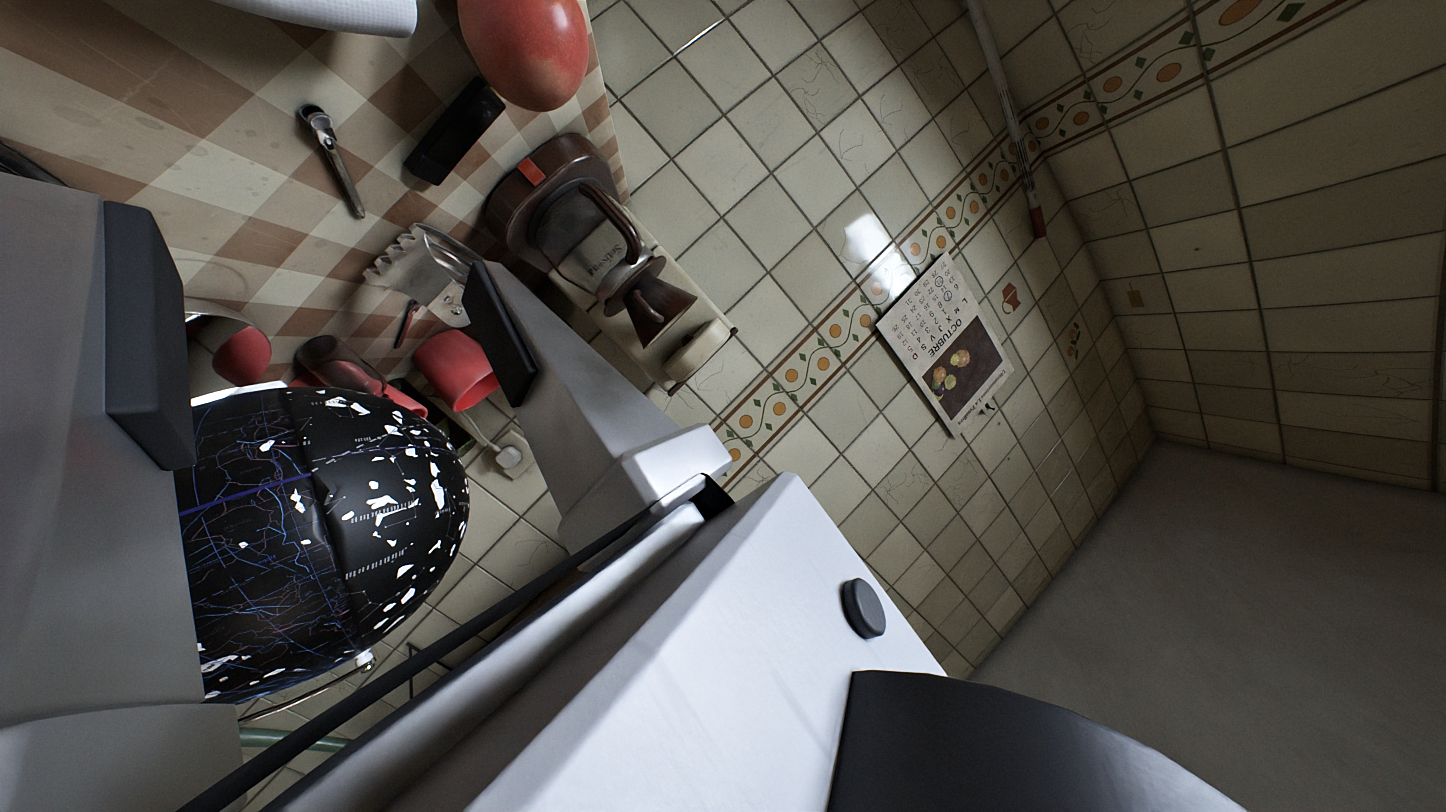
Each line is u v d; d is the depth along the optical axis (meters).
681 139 0.571
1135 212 0.686
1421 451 0.592
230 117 0.124
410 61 0.163
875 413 0.747
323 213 0.189
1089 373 0.905
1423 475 0.614
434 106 0.195
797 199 0.635
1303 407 0.664
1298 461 0.741
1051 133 0.708
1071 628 0.894
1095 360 0.903
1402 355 0.527
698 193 0.593
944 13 0.641
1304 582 0.640
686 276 0.497
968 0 0.526
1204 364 0.777
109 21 0.096
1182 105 0.511
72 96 0.101
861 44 0.613
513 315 0.058
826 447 0.732
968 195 0.720
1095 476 0.987
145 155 0.116
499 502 0.596
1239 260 0.592
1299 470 0.746
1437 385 0.530
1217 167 0.530
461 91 0.202
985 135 0.709
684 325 0.505
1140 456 1.041
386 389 0.317
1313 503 0.698
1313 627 0.601
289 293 0.208
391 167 0.205
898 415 0.763
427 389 0.512
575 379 0.055
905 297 0.706
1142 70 0.517
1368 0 0.375
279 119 0.137
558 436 0.055
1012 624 1.002
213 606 0.109
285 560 0.126
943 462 0.816
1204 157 0.535
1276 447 0.759
